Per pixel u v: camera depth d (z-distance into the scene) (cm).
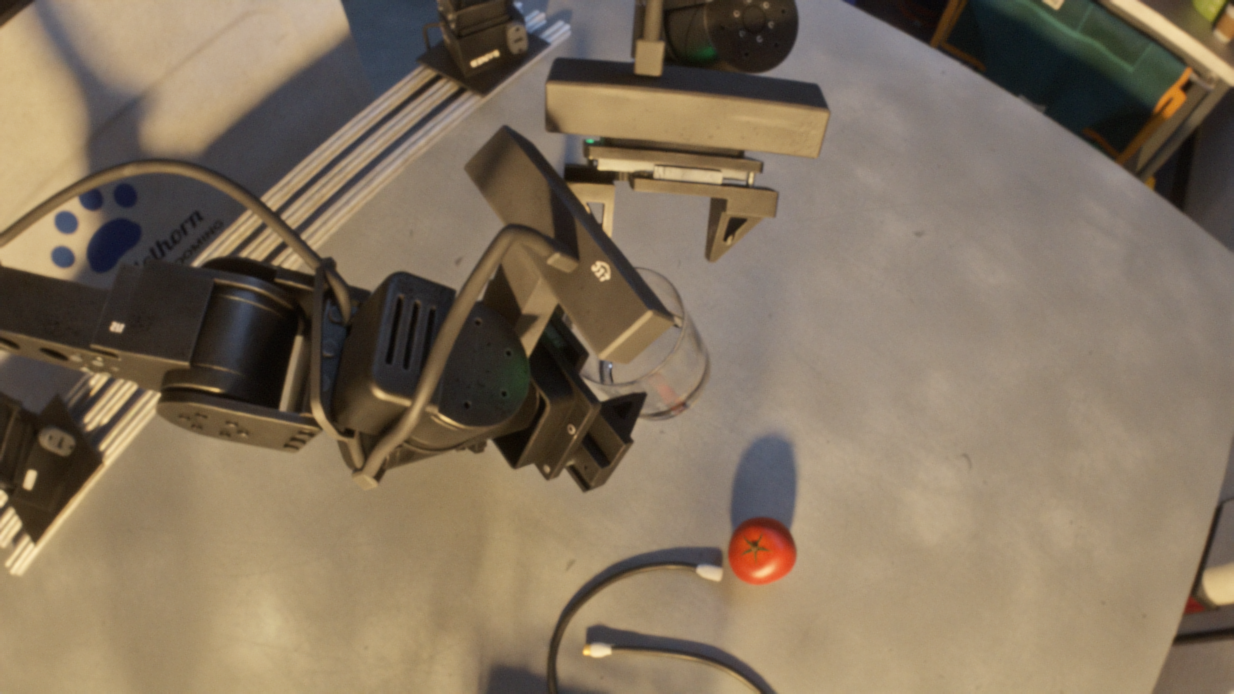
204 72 109.4
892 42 94.3
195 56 105.6
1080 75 132.9
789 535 58.8
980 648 58.1
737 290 75.2
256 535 63.7
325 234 78.2
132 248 118.3
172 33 98.0
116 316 24.9
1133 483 64.5
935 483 65.5
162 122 108.1
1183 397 68.9
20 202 90.3
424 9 223.0
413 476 66.5
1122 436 67.0
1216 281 76.3
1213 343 72.1
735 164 38.0
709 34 30.5
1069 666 56.6
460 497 65.6
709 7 30.0
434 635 59.9
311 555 63.0
